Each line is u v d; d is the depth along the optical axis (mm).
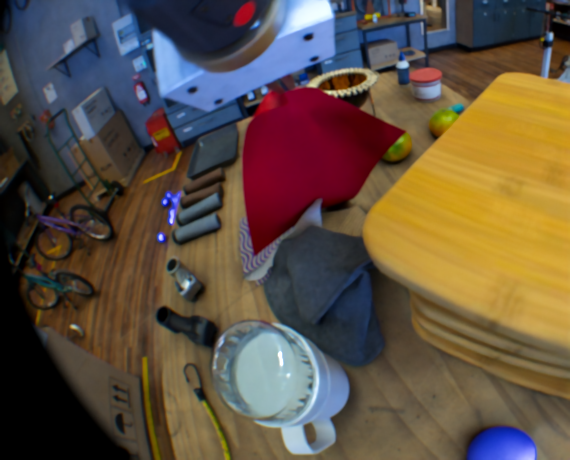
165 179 1633
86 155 955
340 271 300
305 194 379
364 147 356
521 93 289
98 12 1015
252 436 113
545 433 146
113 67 1394
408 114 742
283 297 285
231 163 559
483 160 197
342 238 367
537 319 96
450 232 144
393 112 755
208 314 243
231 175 528
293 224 387
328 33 136
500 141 216
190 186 445
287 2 110
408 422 173
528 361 154
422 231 145
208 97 120
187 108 1942
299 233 375
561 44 4462
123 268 786
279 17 101
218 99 131
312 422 145
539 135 220
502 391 202
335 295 274
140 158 1836
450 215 155
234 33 79
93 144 1090
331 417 167
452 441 152
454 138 222
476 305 106
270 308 281
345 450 132
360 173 408
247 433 114
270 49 116
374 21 2901
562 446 126
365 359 237
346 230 408
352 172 402
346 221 418
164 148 1909
